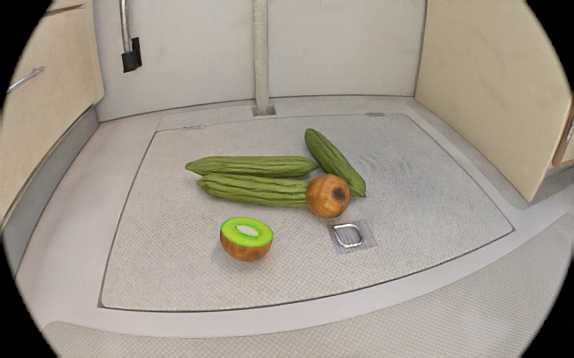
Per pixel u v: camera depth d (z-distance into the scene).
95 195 0.363
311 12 0.551
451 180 0.407
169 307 0.231
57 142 0.340
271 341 0.211
